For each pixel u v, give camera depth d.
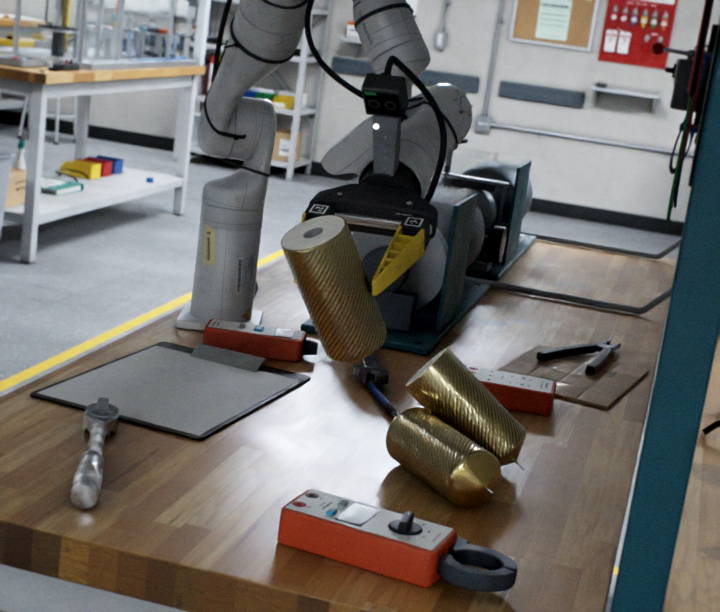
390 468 1.457
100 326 5.025
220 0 9.257
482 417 1.458
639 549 1.041
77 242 6.446
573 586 1.215
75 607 1.241
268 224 7.590
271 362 1.803
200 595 1.156
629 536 1.041
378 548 1.181
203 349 1.776
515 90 9.276
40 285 5.523
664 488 1.026
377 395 1.690
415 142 1.464
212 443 1.462
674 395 1.009
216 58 1.877
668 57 8.981
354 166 1.444
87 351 4.684
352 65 9.554
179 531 1.222
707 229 0.978
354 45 9.413
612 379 1.930
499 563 1.186
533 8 9.146
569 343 2.129
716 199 0.972
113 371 1.660
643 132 9.123
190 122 7.375
